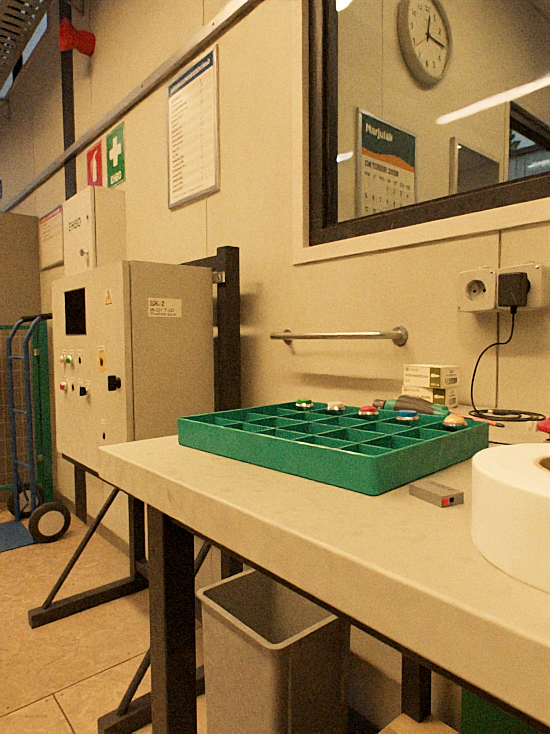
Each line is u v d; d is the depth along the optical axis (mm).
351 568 305
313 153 1302
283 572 355
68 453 1653
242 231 1517
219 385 1447
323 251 1253
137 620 1776
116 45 2142
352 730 1257
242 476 483
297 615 1240
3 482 3071
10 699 1391
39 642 1651
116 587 1920
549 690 219
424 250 1040
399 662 1138
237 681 1054
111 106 2210
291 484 455
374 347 1152
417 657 340
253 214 1473
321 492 431
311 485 452
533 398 886
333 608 399
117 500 2361
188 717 640
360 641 1226
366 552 310
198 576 1813
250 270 1496
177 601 622
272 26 1371
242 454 537
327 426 602
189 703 640
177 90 1756
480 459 329
